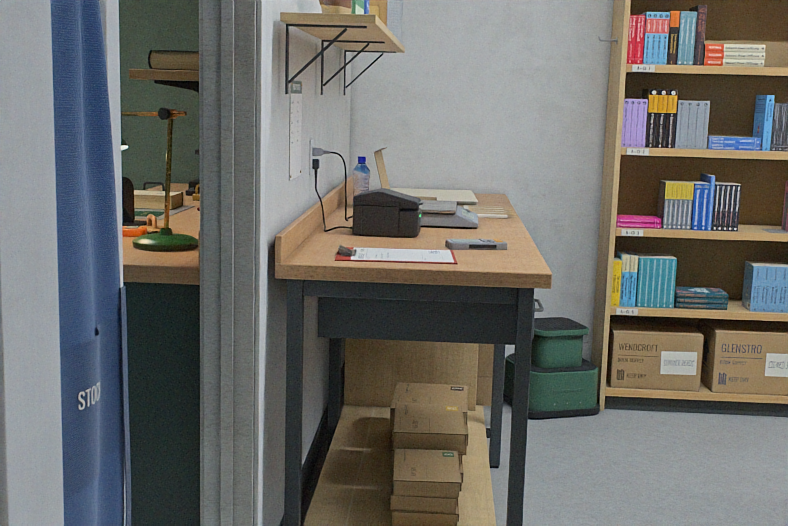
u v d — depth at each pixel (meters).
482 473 3.208
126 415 1.285
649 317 4.654
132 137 4.672
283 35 2.687
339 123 4.152
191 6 4.562
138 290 2.519
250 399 2.440
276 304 2.732
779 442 4.085
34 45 0.864
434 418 3.164
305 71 3.120
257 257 2.389
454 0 4.498
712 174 4.536
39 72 0.876
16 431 0.856
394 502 2.790
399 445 3.036
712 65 4.196
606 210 4.420
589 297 4.679
